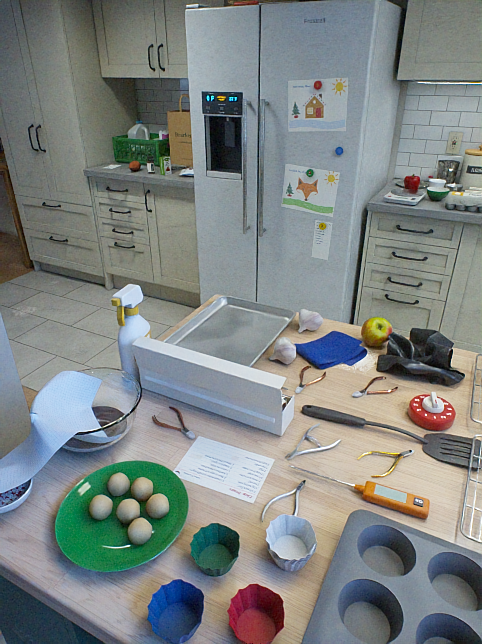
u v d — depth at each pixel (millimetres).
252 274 2664
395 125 2697
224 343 1161
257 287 2691
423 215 2235
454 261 2300
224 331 1213
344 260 2364
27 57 2957
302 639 534
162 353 905
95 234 3366
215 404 917
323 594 578
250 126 2286
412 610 561
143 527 663
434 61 2202
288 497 749
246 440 863
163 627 577
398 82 2491
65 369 2652
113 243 3333
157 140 3093
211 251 2727
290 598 608
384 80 2209
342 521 709
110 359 2739
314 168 2229
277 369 1063
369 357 1104
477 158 2423
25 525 706
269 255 2556
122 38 2895
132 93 3367
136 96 3400
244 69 2179
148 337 1021
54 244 3635
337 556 622
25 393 2460
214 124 2475
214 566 646
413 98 2592
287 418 879
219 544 676
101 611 594
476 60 2127
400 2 2433
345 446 848
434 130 2613
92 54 2975
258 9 2040
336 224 2301
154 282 3313
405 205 2280
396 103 2564
